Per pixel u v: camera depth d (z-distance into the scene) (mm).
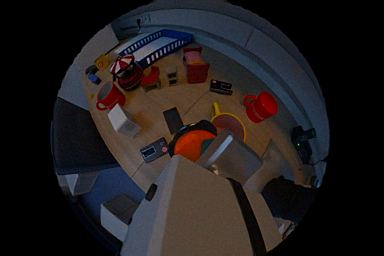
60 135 106
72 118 202
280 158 279
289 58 137
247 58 316
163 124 301
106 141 284
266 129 309
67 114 169
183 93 323
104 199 853
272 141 291
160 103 314
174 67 260
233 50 326
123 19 265
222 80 342
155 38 398
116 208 594
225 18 165
